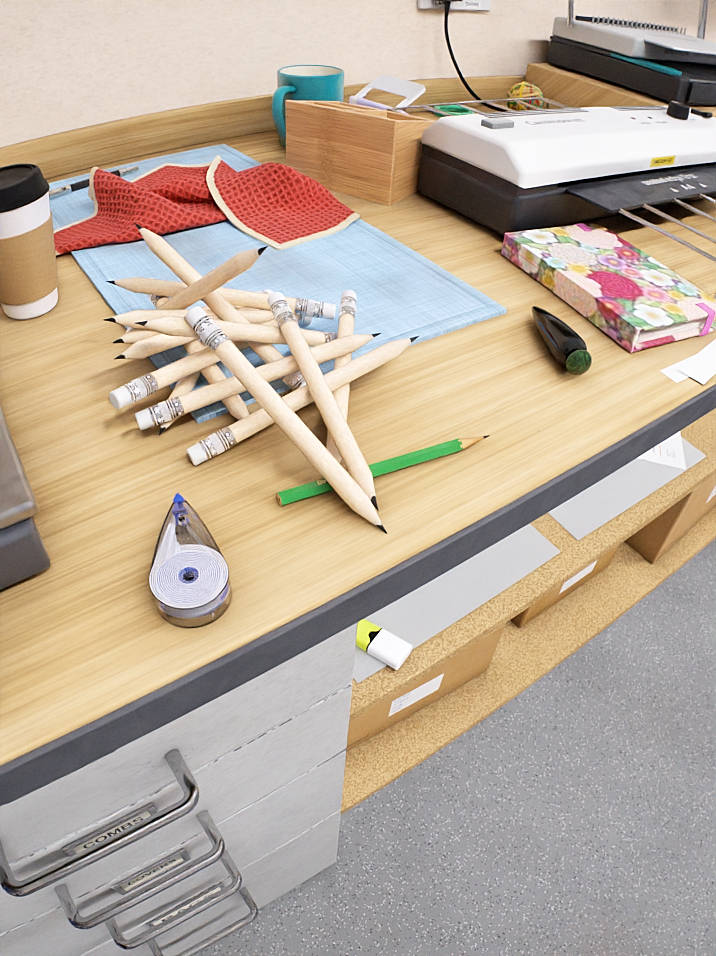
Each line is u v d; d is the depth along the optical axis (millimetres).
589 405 412
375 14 813
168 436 375
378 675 656
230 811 520
